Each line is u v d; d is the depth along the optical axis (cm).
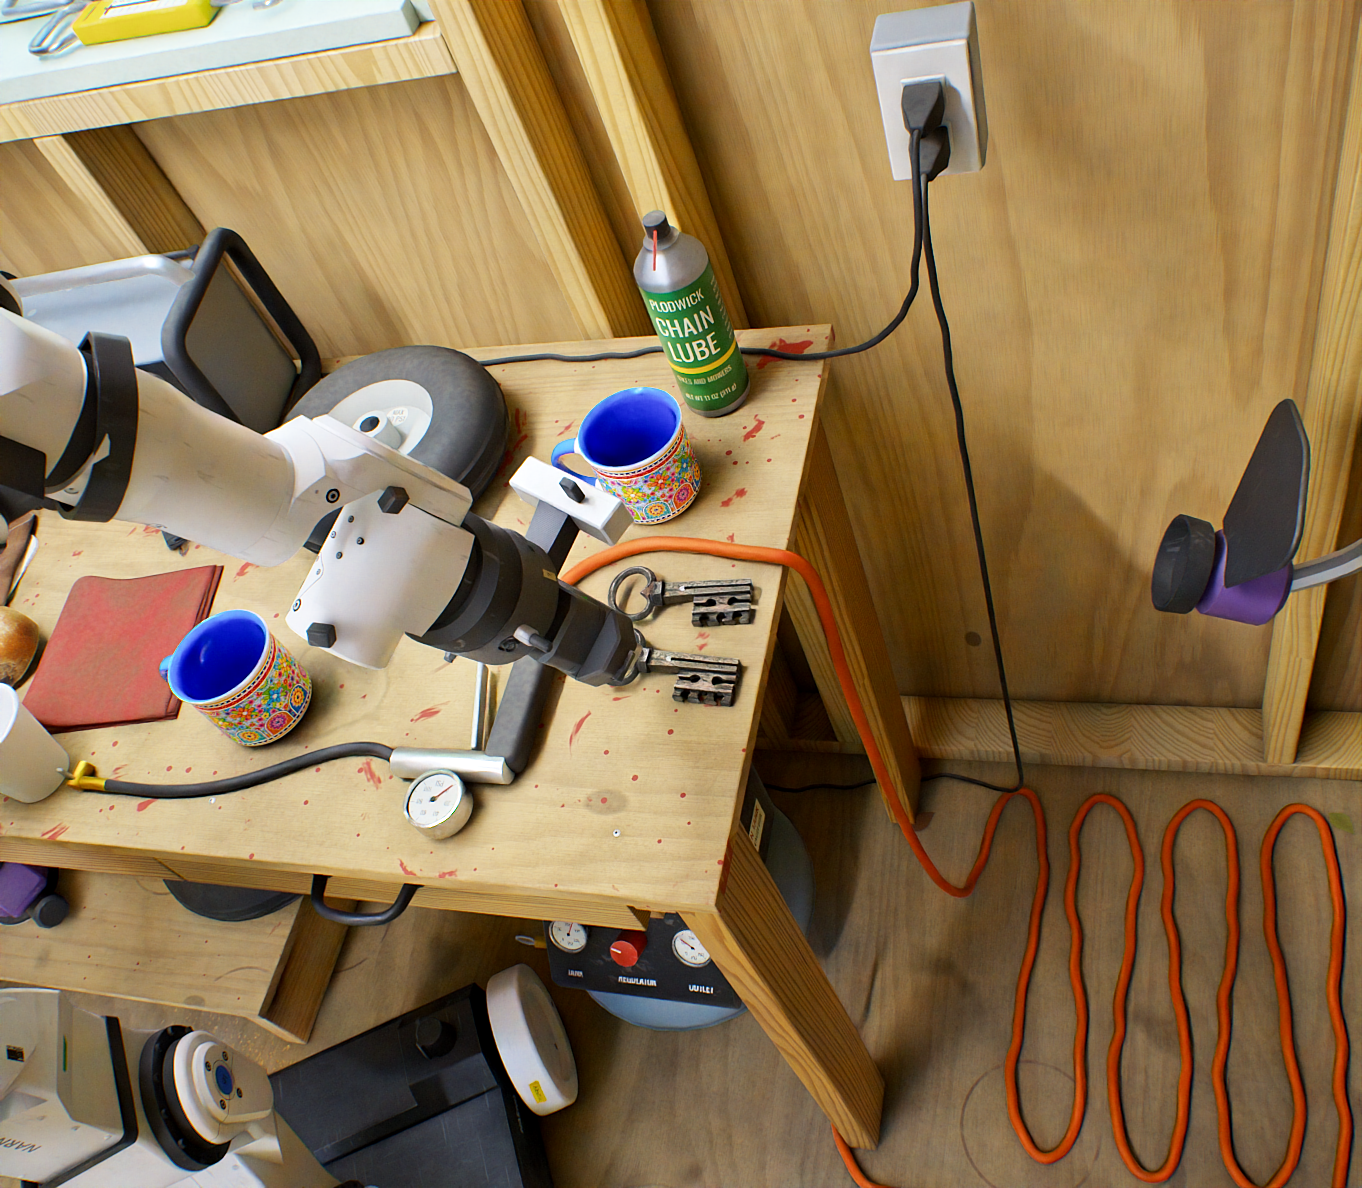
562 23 113.9
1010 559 164.4
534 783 103.4
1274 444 113.6
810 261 130.6
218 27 114.3
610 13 103.2
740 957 110.9
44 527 141.8
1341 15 99.2
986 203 120.3
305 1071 173.2
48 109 123.2
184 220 142.2
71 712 122.3
